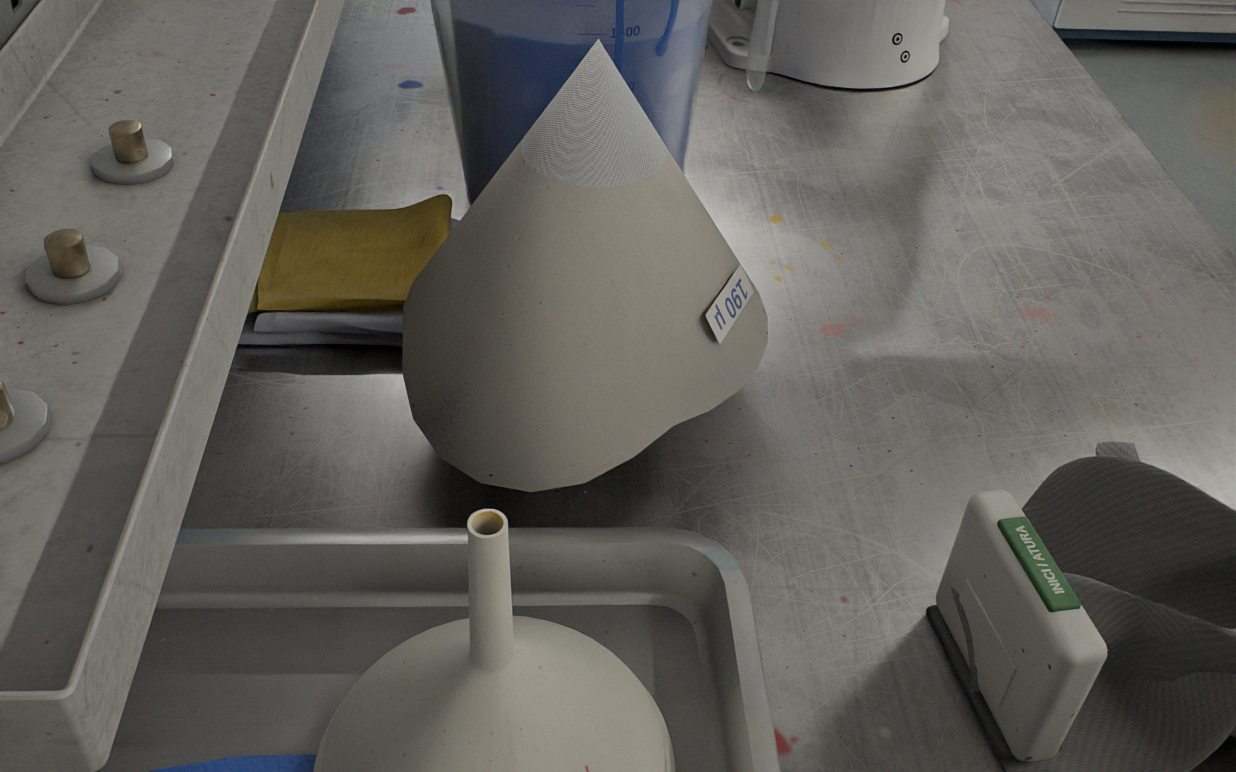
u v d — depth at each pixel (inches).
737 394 21.27
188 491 11.69
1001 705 15.70
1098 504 17.98
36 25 17.83
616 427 17.54
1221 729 15.18
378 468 19.38
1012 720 15.43
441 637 14.98
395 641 16.56
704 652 16.63
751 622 15.85
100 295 14.00
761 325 19.44
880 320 23.21
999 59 32.88
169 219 15.33
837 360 22.17
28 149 16.51
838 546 18.56
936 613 17.37
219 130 17.18
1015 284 24.40
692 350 17.84
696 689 16.19
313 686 15.93
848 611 17.57
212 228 15.22
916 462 20.13
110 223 15.19
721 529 18.72
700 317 17.94
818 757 15.65
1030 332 23.15
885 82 30.97
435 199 24.68
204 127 17.22
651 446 20.11
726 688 15.64
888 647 17.09
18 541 11.06
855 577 18.09
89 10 19.95
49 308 13.78
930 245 25.38
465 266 18.09
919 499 19.45
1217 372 22.46
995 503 15.93
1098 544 17.74
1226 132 106.98
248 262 14.11
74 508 11.41
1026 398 21.58
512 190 17.54
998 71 32.27
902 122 29.69
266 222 15.05
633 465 19.73
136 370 13.01
